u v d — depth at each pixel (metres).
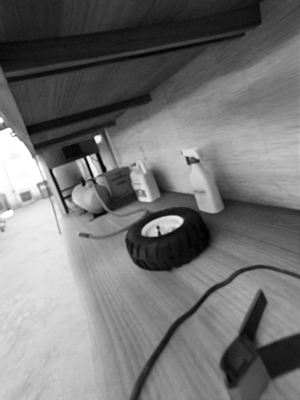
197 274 0.526
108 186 1.529
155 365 0.374
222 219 0.743
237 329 0.381
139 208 1.174
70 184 2.795
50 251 1.649
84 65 0.404
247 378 0.320
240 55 0.637
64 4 0.276
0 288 1.363
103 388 0.382
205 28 0.470
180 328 0.409
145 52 0.430
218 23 0.485
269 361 0.333
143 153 1.439
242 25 0.511
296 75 0.543
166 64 0.673
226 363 0.335
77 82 0.553
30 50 0.334
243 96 0.673
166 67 0.706
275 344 0.336
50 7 0.274
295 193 0.644
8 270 1.588
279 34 0.549
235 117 0.725
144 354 0.393
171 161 1.168
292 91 0.559
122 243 0.834
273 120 0.620
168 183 1.286
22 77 0.363
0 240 2.598
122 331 0.448
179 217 0.703
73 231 1.197
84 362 0.687
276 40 0.556
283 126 0.604
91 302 0.565
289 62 0.547
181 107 0.942
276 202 0.707
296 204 0.655
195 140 0.939
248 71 0.633
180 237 0.572
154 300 0.494
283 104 0.585
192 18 0.435
